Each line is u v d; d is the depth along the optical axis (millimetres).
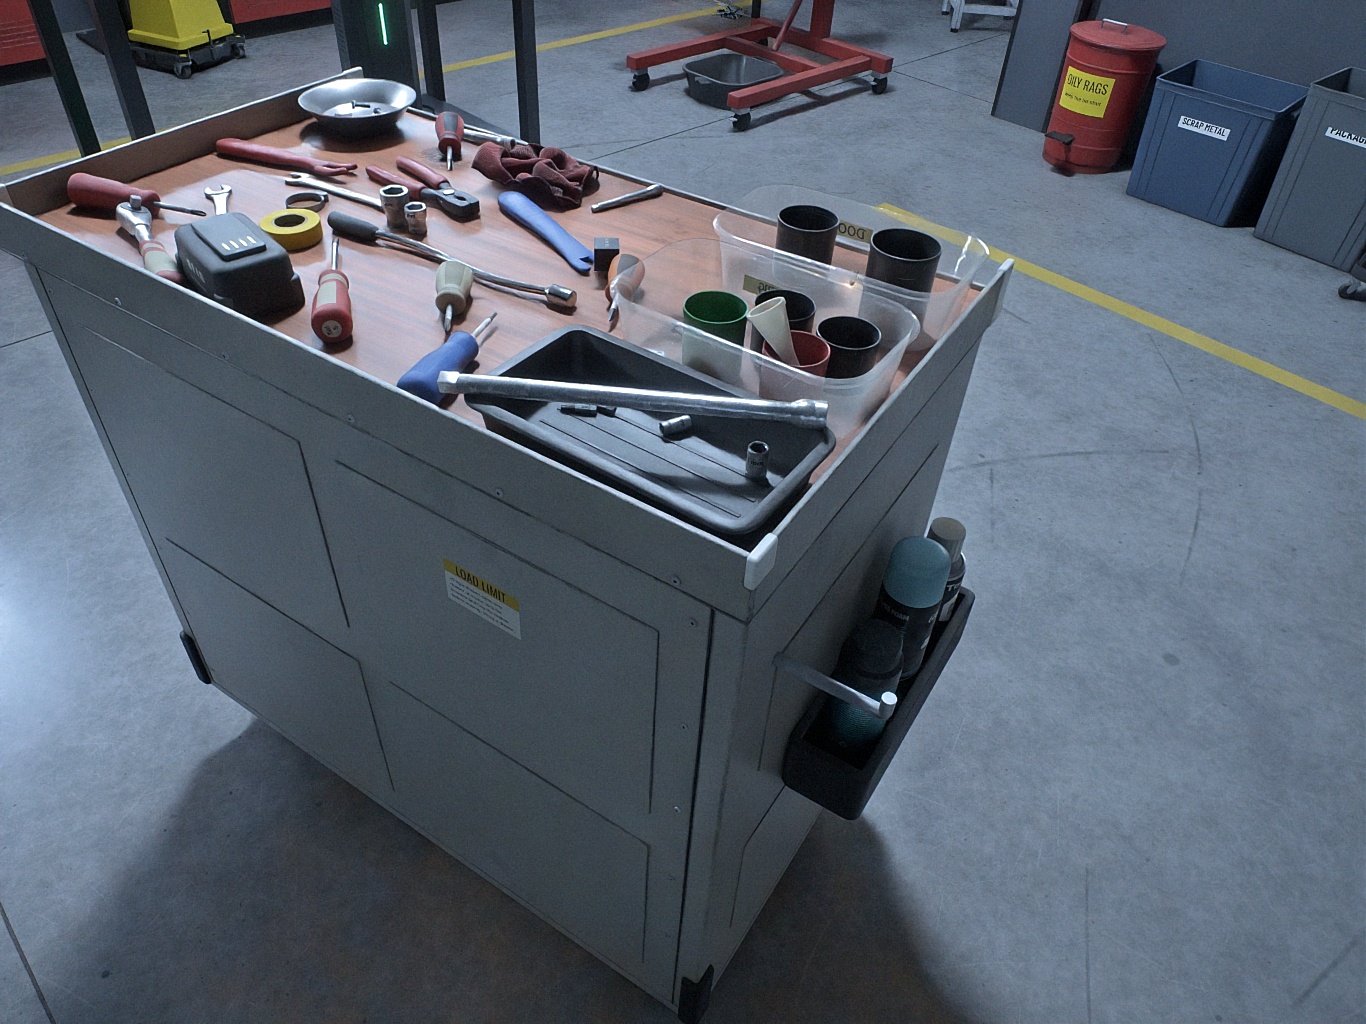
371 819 1527
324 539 1009
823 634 925
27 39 3860
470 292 962
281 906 1414
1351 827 1589
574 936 1247
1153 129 3376
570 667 868
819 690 1030
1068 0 3707
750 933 1416
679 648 760
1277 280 3093
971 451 2326
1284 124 3215
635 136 3773
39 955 1342
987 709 1745
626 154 3630
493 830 1195
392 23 2128
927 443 1000
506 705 982
